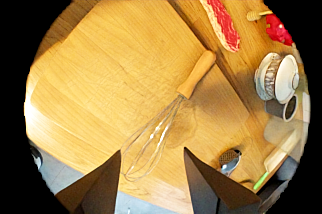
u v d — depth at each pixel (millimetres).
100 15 147
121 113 196
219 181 72
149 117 212
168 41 184
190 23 205
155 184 294
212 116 253
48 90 154
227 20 211
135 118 205
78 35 147
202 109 240
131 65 179
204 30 216
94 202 66
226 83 239
